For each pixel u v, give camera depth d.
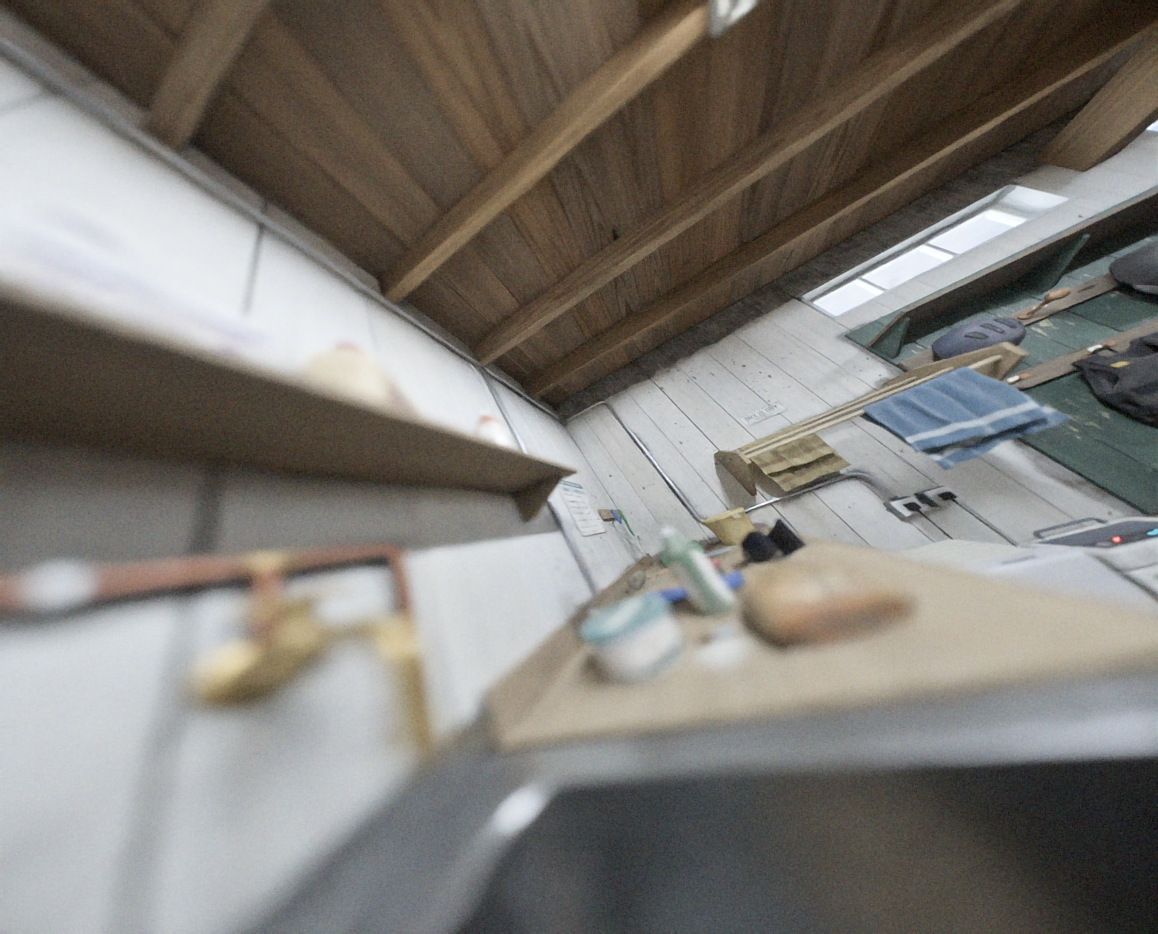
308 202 0.692
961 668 0.192
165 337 0.162
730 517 1.022
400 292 0.834
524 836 0.207
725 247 1.231
